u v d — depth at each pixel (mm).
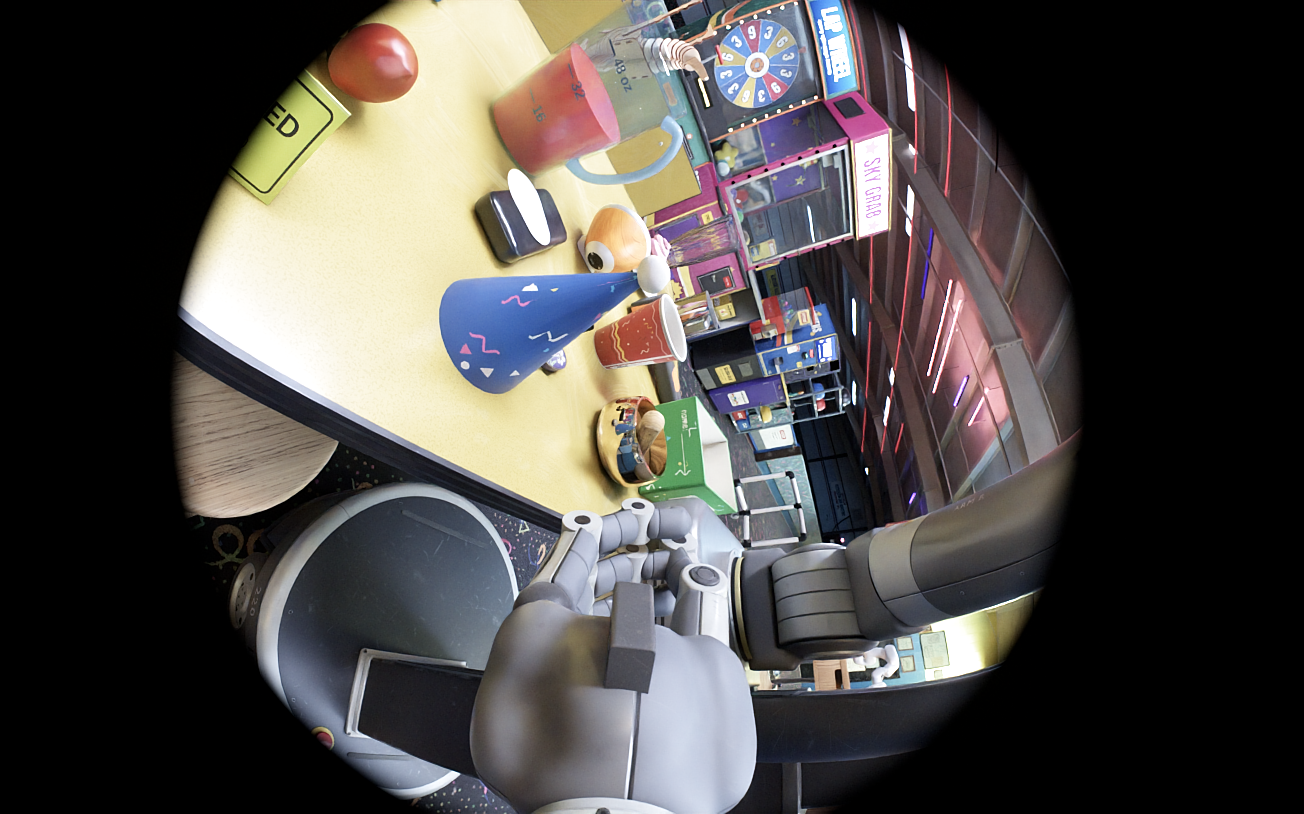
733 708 134
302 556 545
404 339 266
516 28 532
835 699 281
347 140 246
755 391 4685
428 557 752
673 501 453
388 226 270
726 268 2759
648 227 2517
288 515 672
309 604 533
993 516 253
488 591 867
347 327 228
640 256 558
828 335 3891
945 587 285
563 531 218
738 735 128
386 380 247
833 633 389
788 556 467
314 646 519
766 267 3704
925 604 306
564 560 185
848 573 424
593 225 542
